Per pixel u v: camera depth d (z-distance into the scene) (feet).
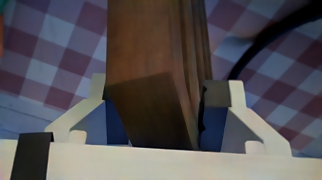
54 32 1.824
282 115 2.247
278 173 0.397
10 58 1.930
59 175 0.391
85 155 0.408
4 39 1.850
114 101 0.437
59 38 1.848
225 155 0.415
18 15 1.759
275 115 2.246
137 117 0.455
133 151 0.415
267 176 0.394
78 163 0.401
